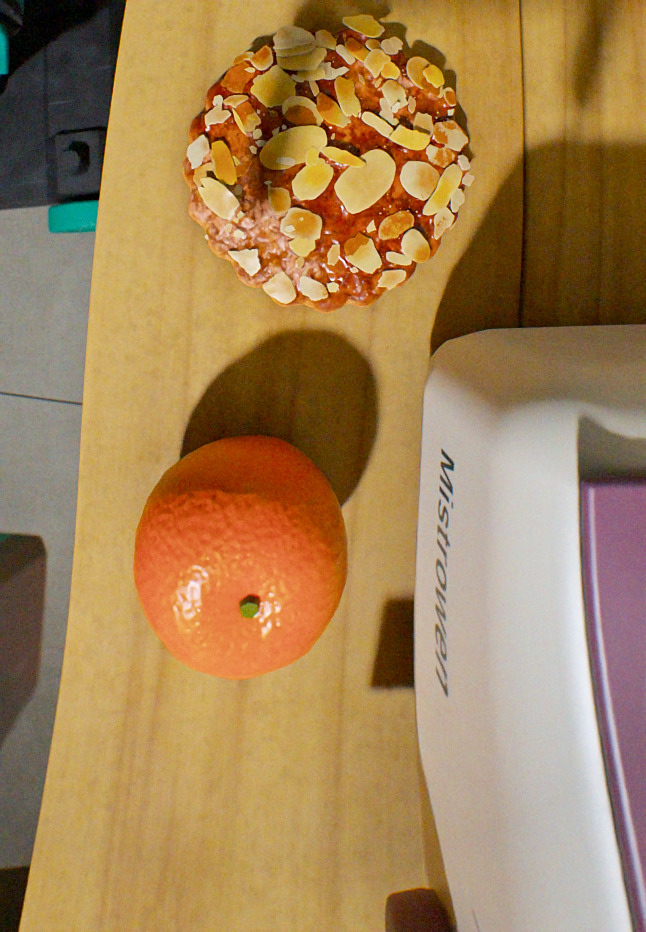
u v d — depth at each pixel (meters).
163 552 0.109
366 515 0.153
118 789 0.142
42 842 0.141
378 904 0.142
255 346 0.159
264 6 0.172
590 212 0.167
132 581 0.149
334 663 0.148
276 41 0.153
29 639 0.058
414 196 0.151
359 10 0.173
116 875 0.140
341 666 0.148
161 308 0.160
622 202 0.168
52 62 0.840
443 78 0.171
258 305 0.161
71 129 0.828
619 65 0.174
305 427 0.156
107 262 0.161
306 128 0.149
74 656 0.146
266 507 0.111
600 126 0.171
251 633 0.106
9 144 0.844
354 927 0.141
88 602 0.148
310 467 0.127
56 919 0.139
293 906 0.141
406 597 0.151
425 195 0.152
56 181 0.798
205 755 0.144
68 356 0.970
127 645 0.146
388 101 0.152
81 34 0.847
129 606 0.148
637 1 0.177
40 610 0.060
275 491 0.115
